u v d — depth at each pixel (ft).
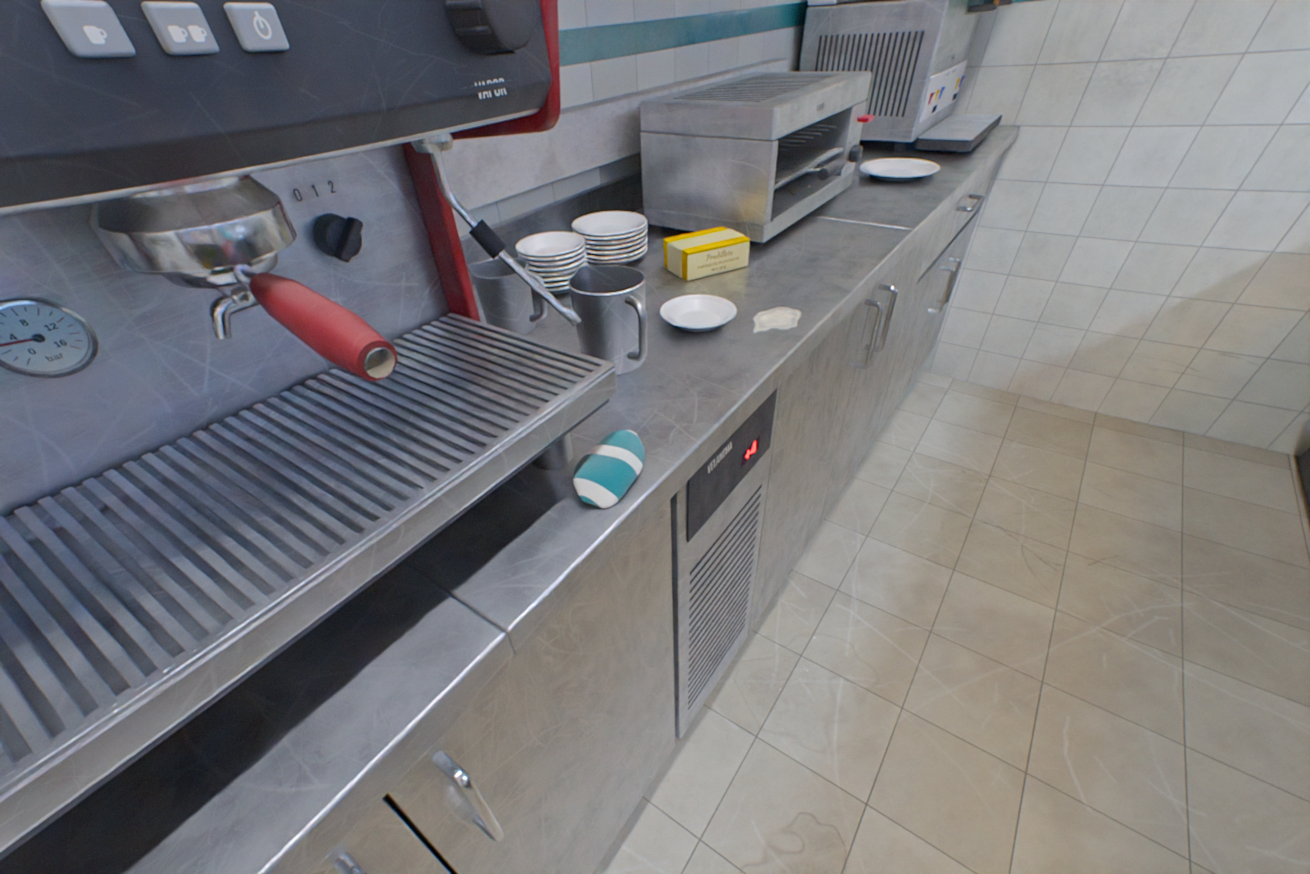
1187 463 6.263
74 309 1.329
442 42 1.124
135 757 1.057
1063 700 4.290
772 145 3.146
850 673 4.525
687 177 3.538
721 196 3.479
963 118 5.806
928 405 7.349
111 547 1.363
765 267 3.345
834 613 4.968
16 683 1.097
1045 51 5.619
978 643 4.680
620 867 3.584
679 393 2.321
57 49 0.753
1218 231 5.647
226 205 1.088
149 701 0.976
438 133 1.229
